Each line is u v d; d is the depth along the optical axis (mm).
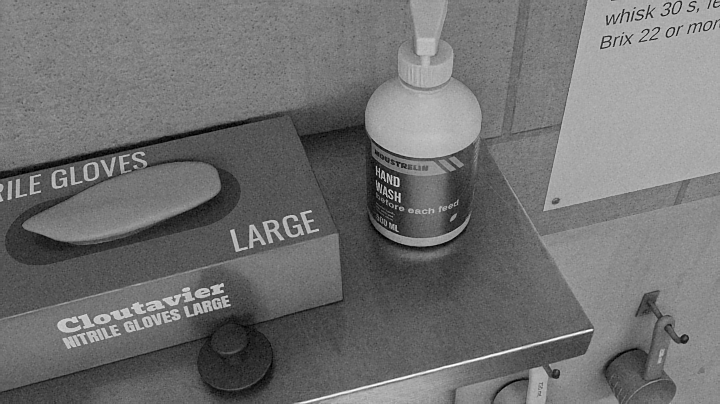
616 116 678
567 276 845
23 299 400
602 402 1118
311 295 461
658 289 923
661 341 913
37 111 517
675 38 629
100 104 527
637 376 969
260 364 433
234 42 521
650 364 939
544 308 466
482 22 566
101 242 429
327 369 439
